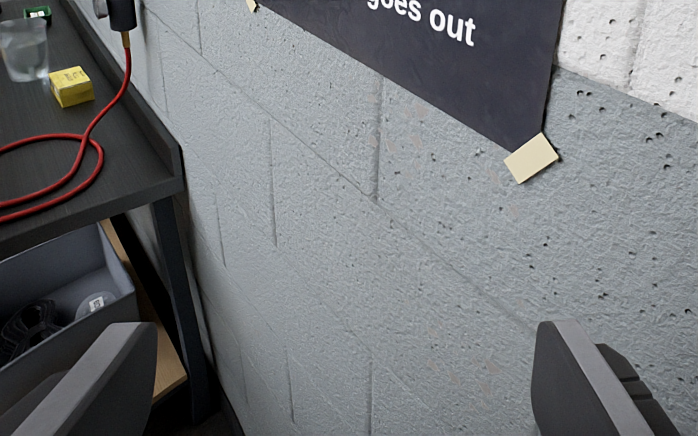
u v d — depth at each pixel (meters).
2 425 0.075
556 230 0.346
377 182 0.501
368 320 0.564
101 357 0.076
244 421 1.125
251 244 0.793
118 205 0.906
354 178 0.524
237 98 0.715
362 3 0.455
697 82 0.261
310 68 0.549
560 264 0.349
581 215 0.329
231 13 0.676
